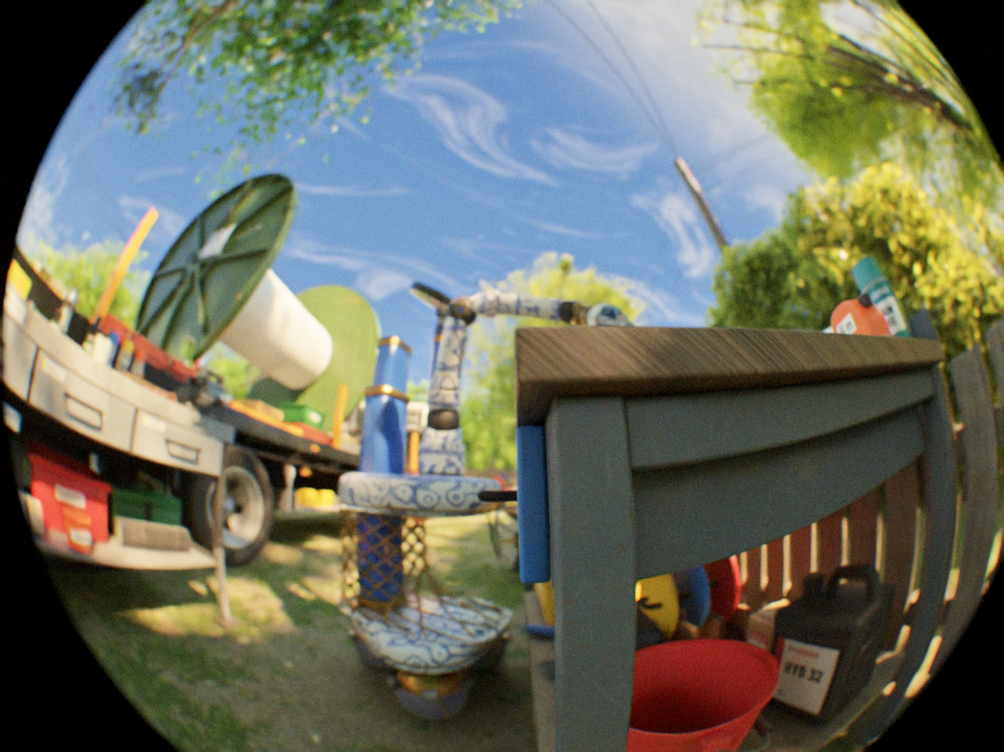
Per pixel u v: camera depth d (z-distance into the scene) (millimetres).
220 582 599
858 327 232
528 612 900
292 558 1692
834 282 1555
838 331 276
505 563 2438
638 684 268
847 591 207
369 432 914
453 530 4697
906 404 169
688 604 574
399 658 481
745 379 164
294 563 1587
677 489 191
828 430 165
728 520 180
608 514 146
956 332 425
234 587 855
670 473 195
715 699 205
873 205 1068
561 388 162
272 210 1989
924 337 211
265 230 1887
